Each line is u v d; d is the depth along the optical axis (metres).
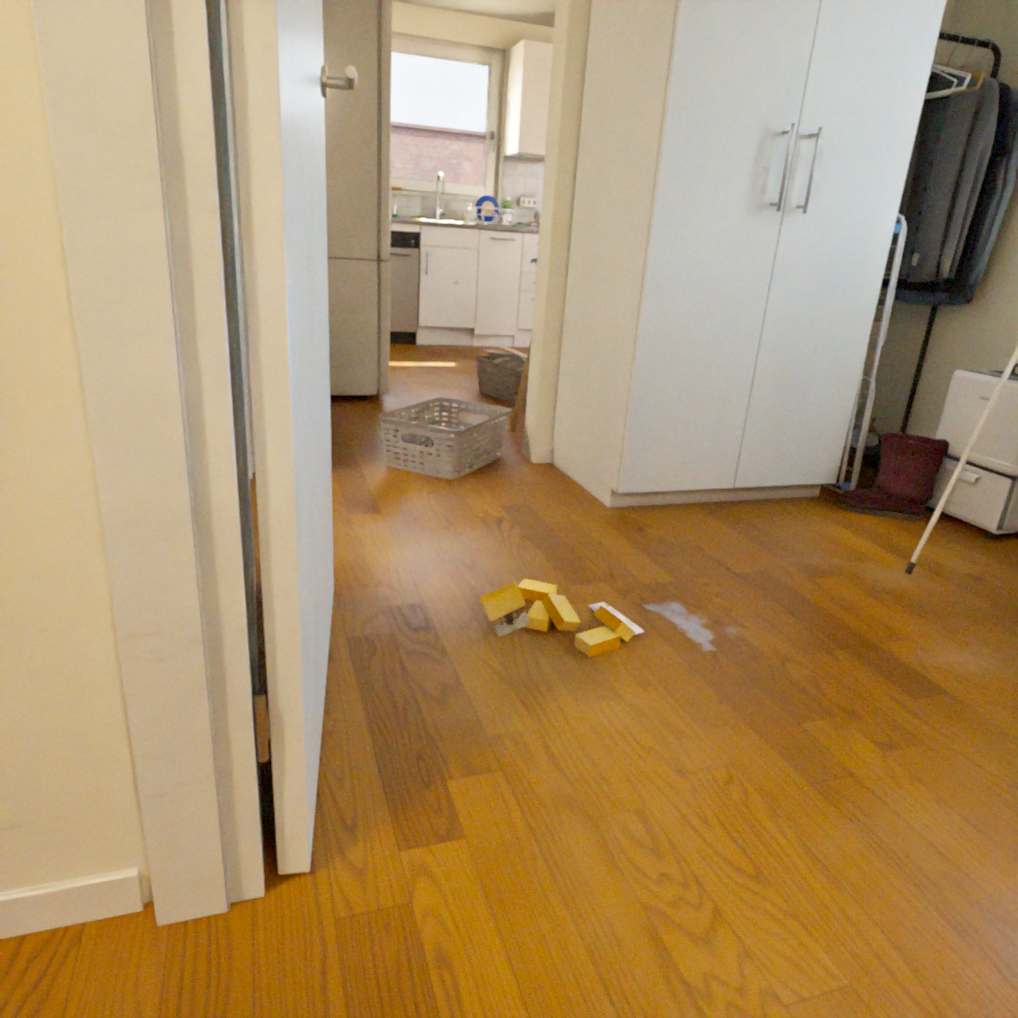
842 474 2.698
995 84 2.381
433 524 2.195
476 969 0.866
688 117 2.005
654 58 2.022
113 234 0.630
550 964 0.878
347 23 3.127
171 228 0.653
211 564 0.769
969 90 2.399
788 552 2.168
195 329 0.687
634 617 1.722
